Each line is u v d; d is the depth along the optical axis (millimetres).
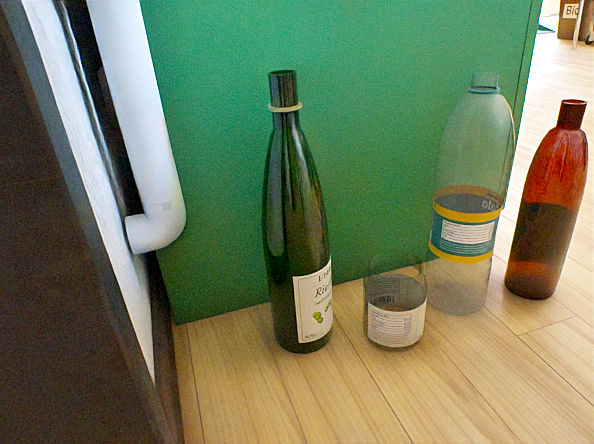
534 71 1829
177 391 489
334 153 540
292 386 489
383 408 456
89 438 292
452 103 559
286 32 456
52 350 252
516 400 452
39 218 214
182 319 587
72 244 226
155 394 339
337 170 552
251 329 574
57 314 242
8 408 261
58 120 225
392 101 531
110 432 296
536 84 1629
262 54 458
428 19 496
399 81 521
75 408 277
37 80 201
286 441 431
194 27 427
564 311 563
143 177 423
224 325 584
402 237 640
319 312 500
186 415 465
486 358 505
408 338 508
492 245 527
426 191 613
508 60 554
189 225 525
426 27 500
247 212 541
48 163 204
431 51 516
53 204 213
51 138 204
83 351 258
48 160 203
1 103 186
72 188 224
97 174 376
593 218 760
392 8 478
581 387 460
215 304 592
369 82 510
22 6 204
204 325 587
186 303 577
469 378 482
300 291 476
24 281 227
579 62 1941
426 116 556
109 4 346
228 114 477
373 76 508
